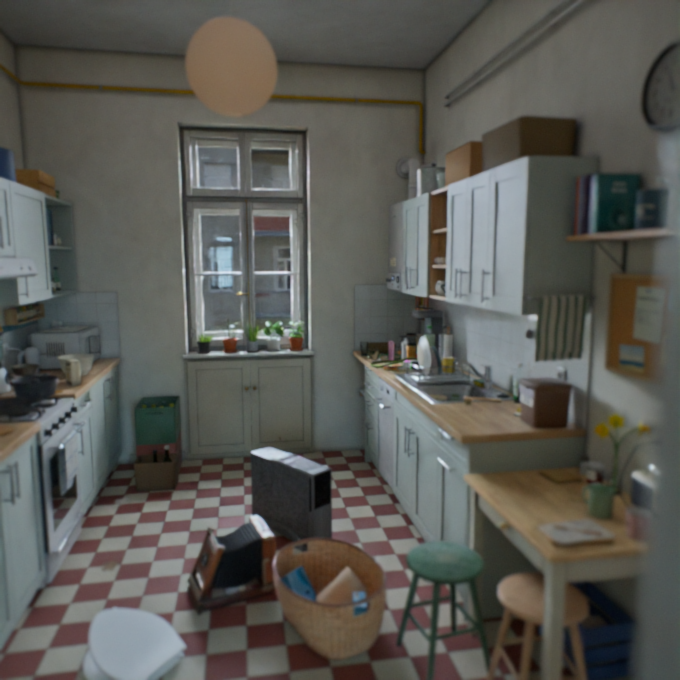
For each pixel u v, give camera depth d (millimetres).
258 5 3693
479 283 3099
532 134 2670
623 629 2369
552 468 2739
